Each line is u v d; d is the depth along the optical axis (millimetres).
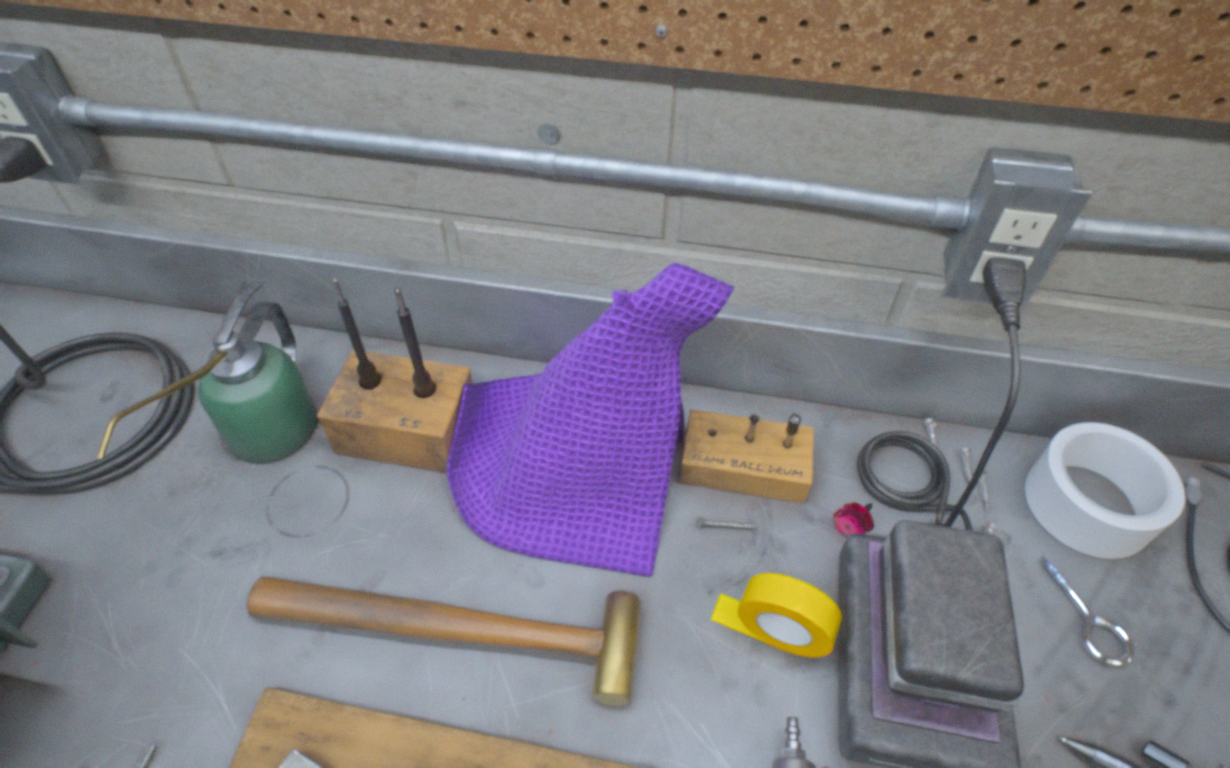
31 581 612
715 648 598
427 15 540
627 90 583
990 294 564
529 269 742
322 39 599
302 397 697
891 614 525
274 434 681
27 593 610
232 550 650
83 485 683
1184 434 686
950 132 559
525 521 658
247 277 770
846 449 715
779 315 686
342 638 603
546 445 626
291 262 740
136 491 687
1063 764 546
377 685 580
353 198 718
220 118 658
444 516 671
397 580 634
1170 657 594
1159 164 547
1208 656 595
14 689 579
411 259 765
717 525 661
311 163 696
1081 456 690
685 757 549
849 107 560
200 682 582
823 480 694
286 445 699
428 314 759
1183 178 552
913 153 577
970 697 491
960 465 704
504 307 731
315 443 719
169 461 707
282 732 548
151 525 665
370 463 706
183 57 641
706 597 625
